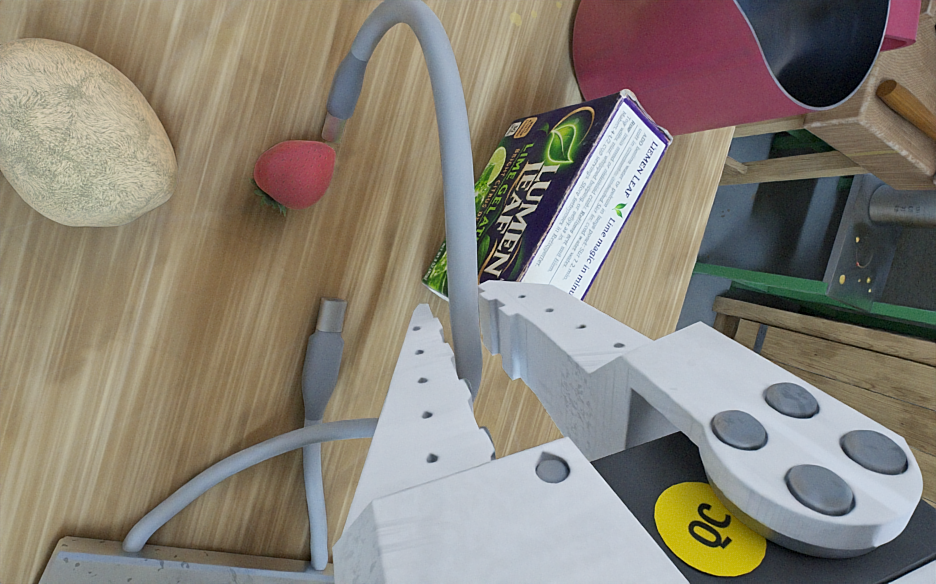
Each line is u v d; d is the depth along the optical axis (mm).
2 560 163
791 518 51
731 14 154
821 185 1742
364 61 162
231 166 176
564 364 95
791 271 1739
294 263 190
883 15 187
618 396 79
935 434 1036
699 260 1521
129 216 139
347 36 187
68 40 151
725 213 1542
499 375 240
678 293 287
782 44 222
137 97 134
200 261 176
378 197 201
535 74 224
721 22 159
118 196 128
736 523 58
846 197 1821
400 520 57
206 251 176
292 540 206
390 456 74
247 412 191
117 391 171
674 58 183
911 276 1615
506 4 213
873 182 1168
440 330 109
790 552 55
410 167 205
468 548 53
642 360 74
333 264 197
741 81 171
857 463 56
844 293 1183
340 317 192
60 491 168
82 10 152
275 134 181
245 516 196
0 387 156
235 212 179
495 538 54
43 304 158
